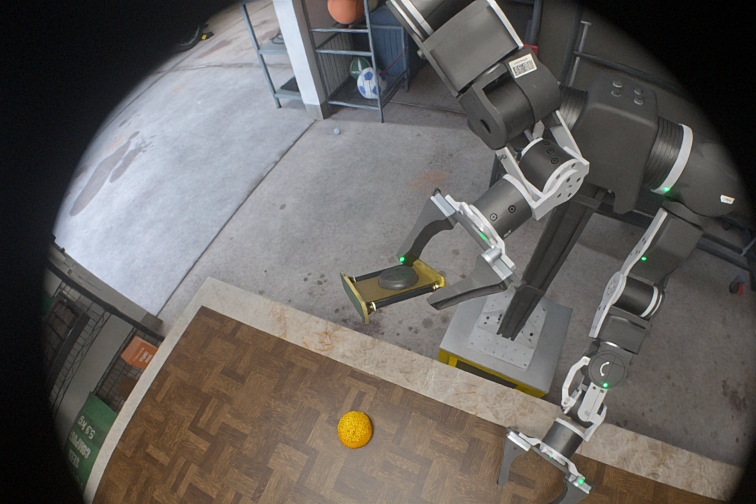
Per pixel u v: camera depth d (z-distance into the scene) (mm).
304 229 1913
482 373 1252
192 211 2067
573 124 392
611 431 642
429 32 283
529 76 281
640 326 516
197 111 2671
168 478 649
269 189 2091
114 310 1034
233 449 671
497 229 342
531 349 1008
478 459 637
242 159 2263
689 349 1452
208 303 839
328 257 1812
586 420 513
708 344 1454
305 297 1709
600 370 505
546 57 1116
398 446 657
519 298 825
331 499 621
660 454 613
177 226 2018
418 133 2241
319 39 1975
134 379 1315
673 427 1308
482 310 1077
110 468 659
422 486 622
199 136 2469
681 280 1616
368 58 2383
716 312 1523
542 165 321
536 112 295
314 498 623
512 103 291
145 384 750
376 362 740
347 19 1738
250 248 1881
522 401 682
